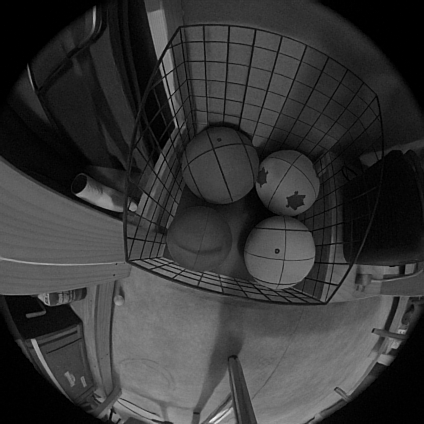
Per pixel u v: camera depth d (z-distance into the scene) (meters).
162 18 0.074
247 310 0.427
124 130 0.336
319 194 0.543
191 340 0.394
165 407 0.215
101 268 0.301
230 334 0.401
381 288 0.219
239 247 0.473
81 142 0.401
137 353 0.360
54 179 0.287
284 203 0.352
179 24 0.113
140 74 0.282
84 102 0.226
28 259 0.052
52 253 0.090
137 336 0.389
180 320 0.419
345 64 0.090
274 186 0.351
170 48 0.144
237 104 0.365
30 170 0.170
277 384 0.283
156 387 0.289
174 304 0.437
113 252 0.220
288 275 0.267
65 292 0.212
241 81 0.282
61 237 0.105
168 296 0.445
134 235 0.270
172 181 0.562
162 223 0.517
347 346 0.289
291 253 0.266
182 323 0.416
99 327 0.296
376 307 0.329
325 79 0.169
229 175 0.319
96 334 0.269
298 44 0.117
